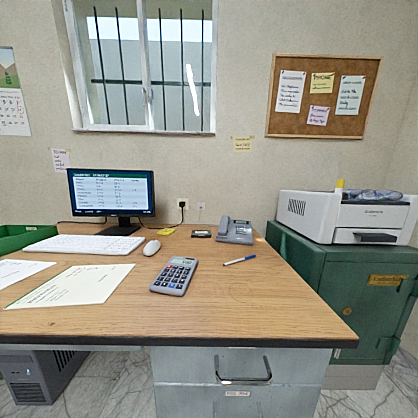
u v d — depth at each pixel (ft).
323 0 2.161
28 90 2.418
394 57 2.326
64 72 2.371
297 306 0.978
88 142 2.607
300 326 0.838
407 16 2.207
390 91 2.436
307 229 1.831
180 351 0.898
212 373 0.943
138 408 1.882
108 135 2.581
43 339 0.771
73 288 1.085
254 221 2.961
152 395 2.000
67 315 0.873
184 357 0.910
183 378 0.953
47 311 0.897
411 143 2.416
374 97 2.455
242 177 2.757
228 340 0.776
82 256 1.570
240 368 0.934
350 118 2.490
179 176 2.749
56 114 2.502
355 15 2.203
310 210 1.783
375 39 2.272
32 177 2.746
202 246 1.895
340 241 1.611
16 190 2.802
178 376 0.949
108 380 2.142
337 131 2.537
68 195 2.827
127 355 2.457
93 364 2.326
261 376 0.951
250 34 2.253
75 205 2.176
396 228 1.634
